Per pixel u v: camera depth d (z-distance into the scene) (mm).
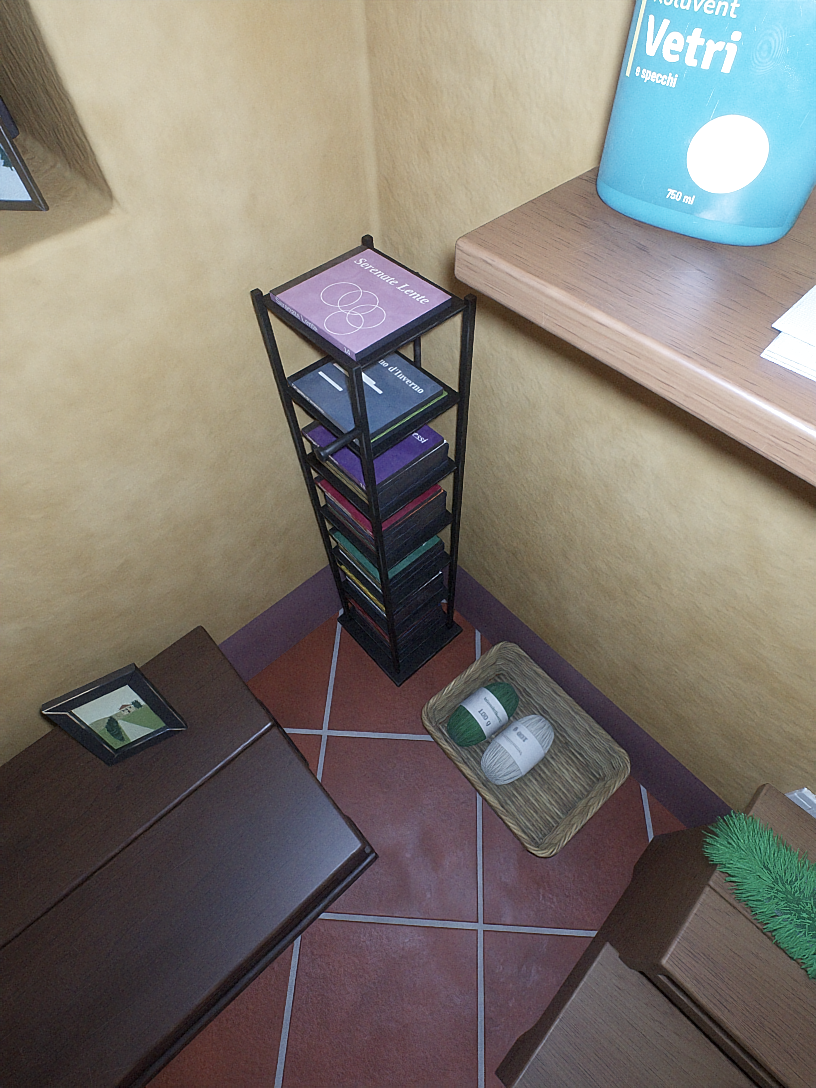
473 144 497
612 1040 670
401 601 929
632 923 758
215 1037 852
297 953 910
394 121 552
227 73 467
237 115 492
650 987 697
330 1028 854
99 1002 575
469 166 515
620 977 704
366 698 1142
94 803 685
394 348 524
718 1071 650
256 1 448
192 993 577
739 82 230
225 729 731
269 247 594
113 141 443
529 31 402
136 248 505
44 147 547
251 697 754
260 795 684
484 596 1079
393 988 879
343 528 863
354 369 498
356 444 624
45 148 546
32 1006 575
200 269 558
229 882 633
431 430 716
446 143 519
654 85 250
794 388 222
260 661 1155
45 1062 549
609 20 360
